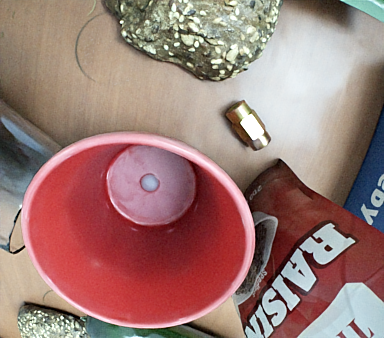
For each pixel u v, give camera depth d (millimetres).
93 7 115
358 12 110
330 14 115
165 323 127
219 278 124
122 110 155
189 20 103
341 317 82
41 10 112
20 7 107
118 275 149
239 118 145
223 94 151
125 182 176
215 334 293
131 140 76
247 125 146
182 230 181
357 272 79
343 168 178
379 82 137
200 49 118
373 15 90
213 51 116
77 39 126
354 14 111
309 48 130
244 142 169
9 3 104
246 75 143
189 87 148
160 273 156
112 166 169
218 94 151
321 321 91
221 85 147
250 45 114
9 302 263
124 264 158
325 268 94
